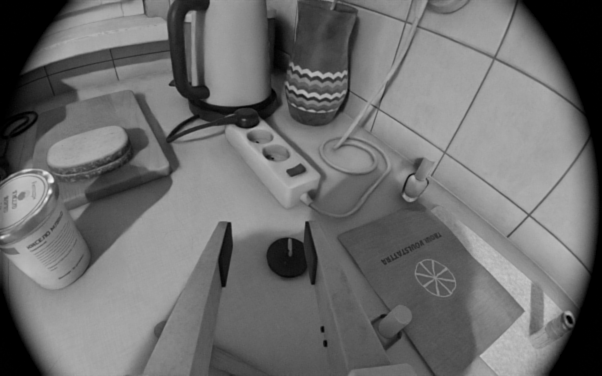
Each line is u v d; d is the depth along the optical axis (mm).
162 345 76
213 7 368
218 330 241
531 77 270
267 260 290
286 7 595
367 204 378
